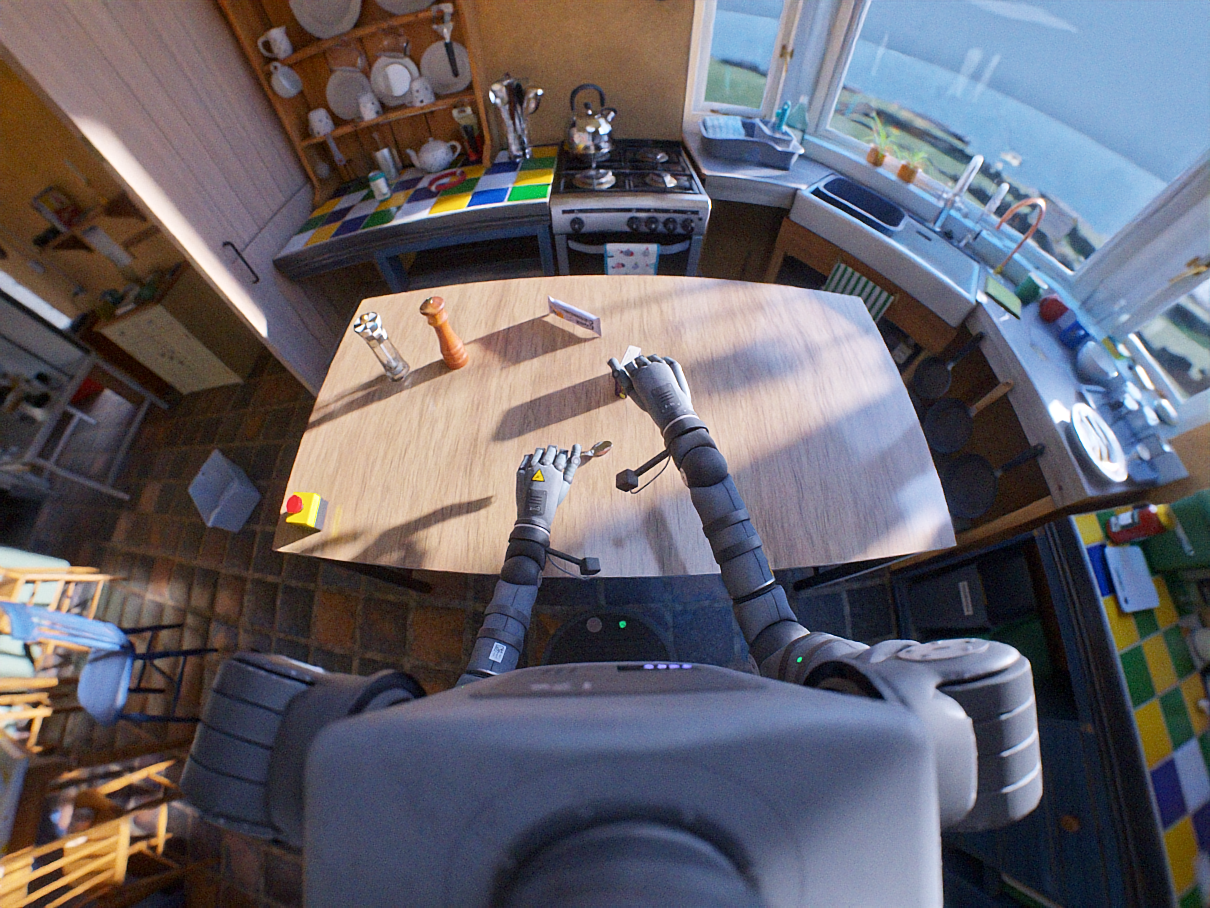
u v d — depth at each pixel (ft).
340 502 2.332
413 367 2.829
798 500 2.269
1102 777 1.114
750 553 1.391
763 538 2.173
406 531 2.242
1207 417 1.346
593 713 0.329
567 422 2.555
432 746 0.287
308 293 4.201
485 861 0.233
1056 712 1.675
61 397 3.655
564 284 3.186
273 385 6.350
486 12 2.484
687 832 0.245
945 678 0.378
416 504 2.321
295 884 2.568
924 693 0.369
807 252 4.003
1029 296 2.622
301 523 2.086
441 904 0.207
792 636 1.189
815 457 2.398
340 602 4.496
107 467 5.646
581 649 3.655
